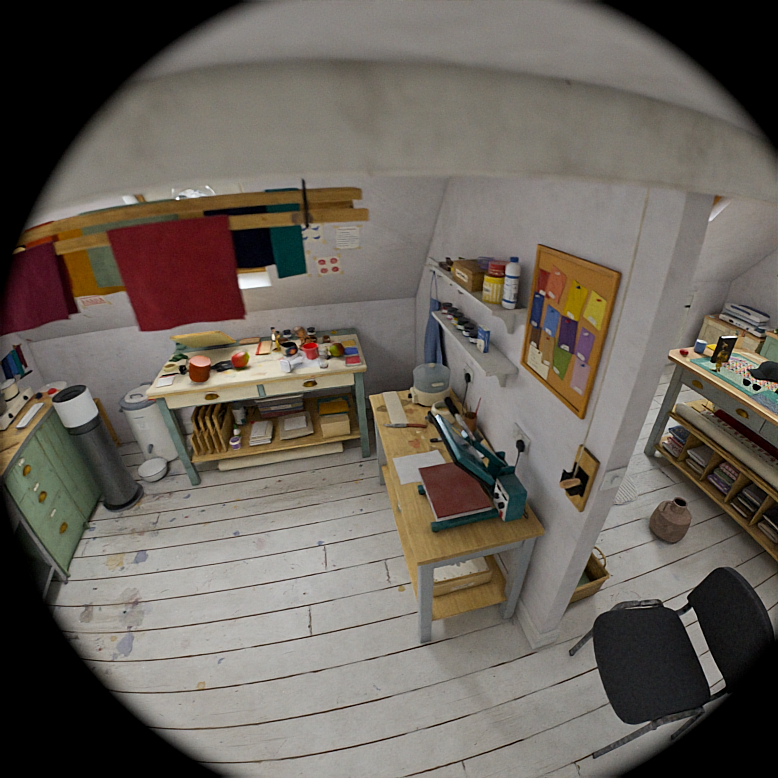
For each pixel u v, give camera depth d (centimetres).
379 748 145.7
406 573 223.8
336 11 28.0
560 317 130.5
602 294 108.4
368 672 174.9
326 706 160.4
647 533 245.2
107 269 103.5
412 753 144.2
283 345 282.1
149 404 276.4
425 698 164.7
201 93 41.3
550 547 159.9
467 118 51.2
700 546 233.1
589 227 110.4
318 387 269.3
